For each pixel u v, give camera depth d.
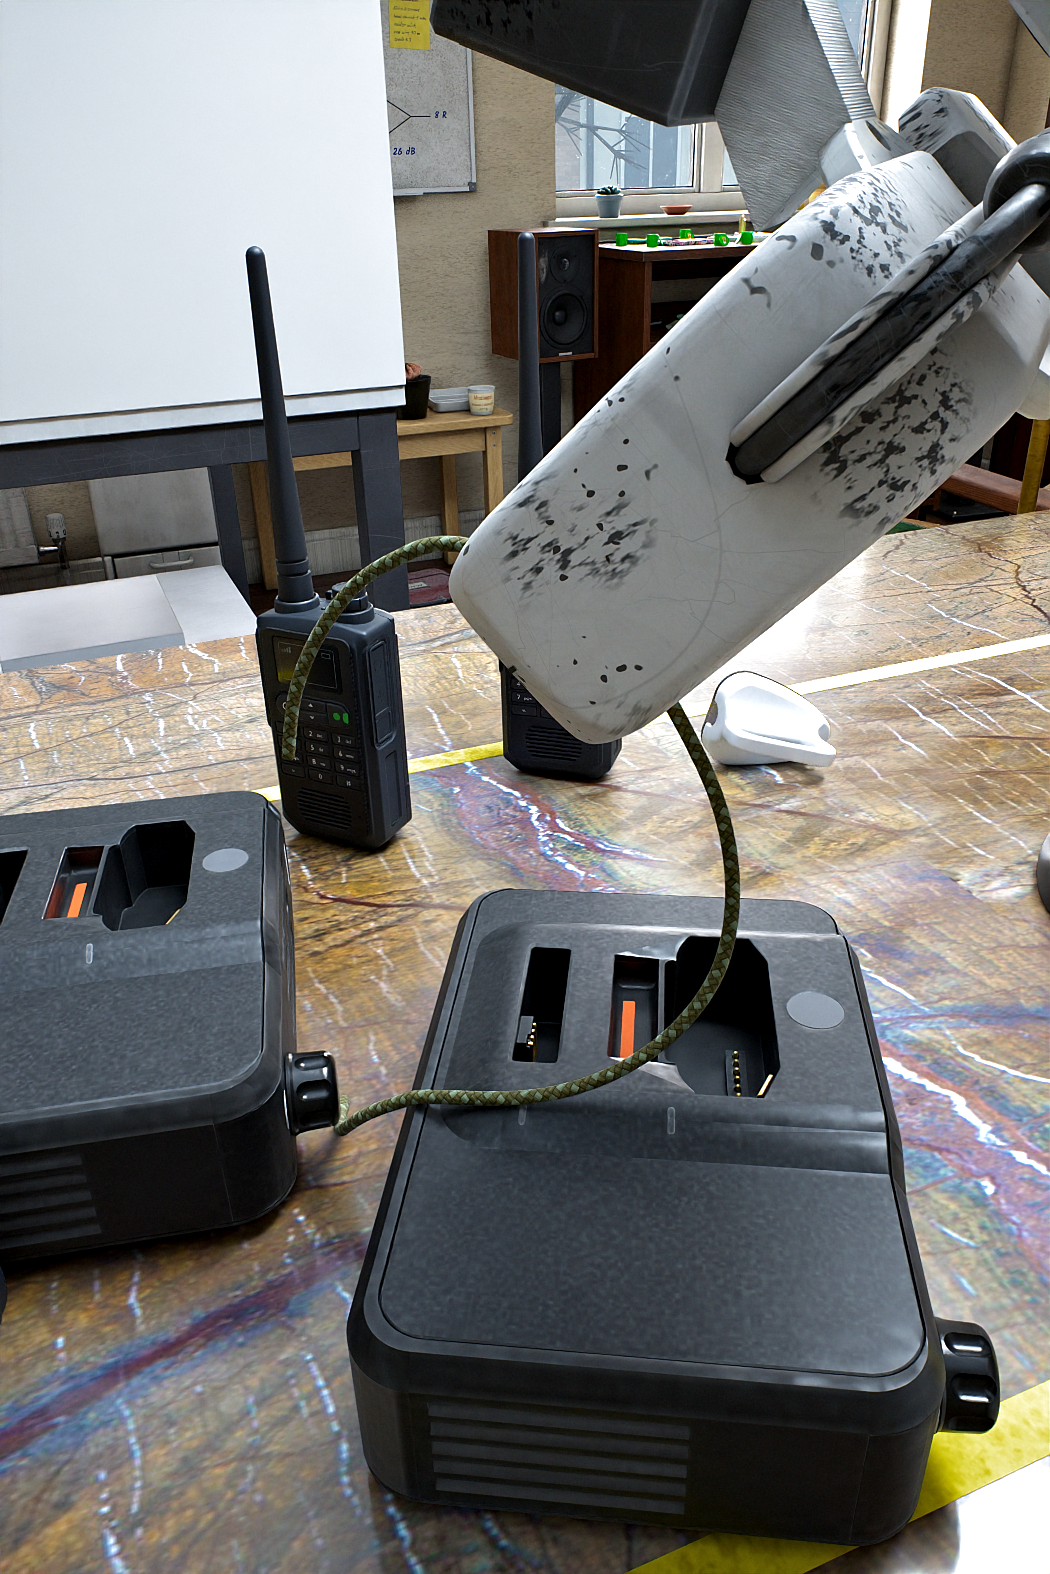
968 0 3.424
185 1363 0.306
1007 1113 0.378
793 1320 0.250
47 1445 0.287
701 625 0.146
